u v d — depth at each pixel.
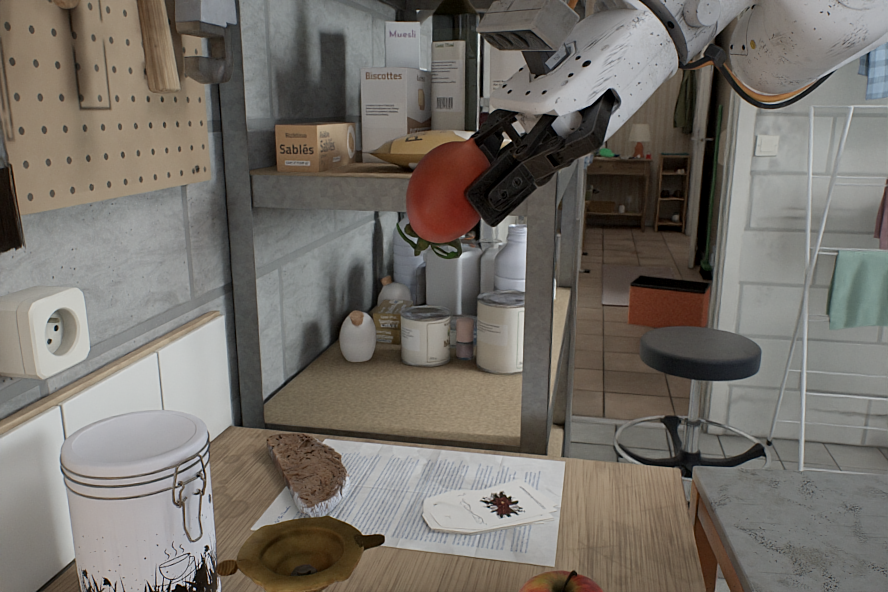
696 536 0.822
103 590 0.567
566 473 0.848
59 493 0.654
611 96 0.480
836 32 0.480
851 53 0.502
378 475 0.840
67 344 0.640
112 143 0.691
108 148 0.686
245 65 1.002
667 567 0.676
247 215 0.954
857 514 0.734
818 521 0.721
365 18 1.487
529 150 0.468
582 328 4.444
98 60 0.666
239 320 0.993
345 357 1.271
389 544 0.708
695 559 0.688
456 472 0.848
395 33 1.238
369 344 1.257
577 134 0.453
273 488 0.812
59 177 0.626
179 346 0.833
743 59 0.570
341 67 1.366
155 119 0.756
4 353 0.599
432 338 1.238
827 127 2.672
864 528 0.710
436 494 0.799
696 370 2.049
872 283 2.420
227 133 0.933
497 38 0.503
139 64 0.725
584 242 7.252
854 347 2.836
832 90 2.639
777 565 0.652
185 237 0.881
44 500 0.636
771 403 2.949
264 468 0.856
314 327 1.303
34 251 0.641
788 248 2.797
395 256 1.623
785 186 2.746
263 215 1.081
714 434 3.014
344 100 1.392
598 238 7.476
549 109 0.463
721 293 2.873
